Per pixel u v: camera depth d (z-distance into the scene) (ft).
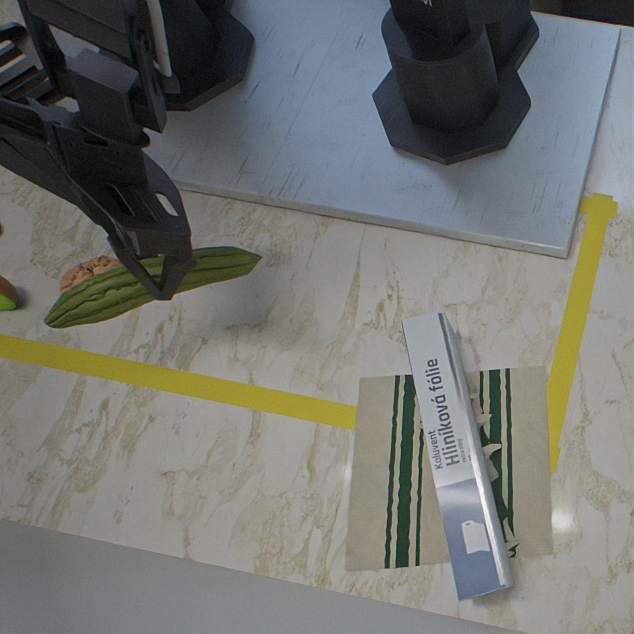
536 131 1.753
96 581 0.856
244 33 1.839
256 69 1.825
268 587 1.165
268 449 1.442
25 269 1.616
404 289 1.612
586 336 1.569
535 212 1.645
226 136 1.727
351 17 1.915
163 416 1.469
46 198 1.703
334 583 1.331
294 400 1.489
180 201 1.141
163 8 1.600
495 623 1.306
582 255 1.660
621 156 1.794
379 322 1.574
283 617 0.881
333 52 1.857
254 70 1.823
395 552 1.353
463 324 1.576
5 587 0.701
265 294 1.600
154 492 1.400
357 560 1.348
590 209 1.719
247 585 1.132
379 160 1.703
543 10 3.929
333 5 1.934
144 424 1.460
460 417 1.312
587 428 1.475
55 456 1.427
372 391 1.499
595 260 1.655
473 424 1.380
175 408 1.477
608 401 1.502
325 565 1.345
